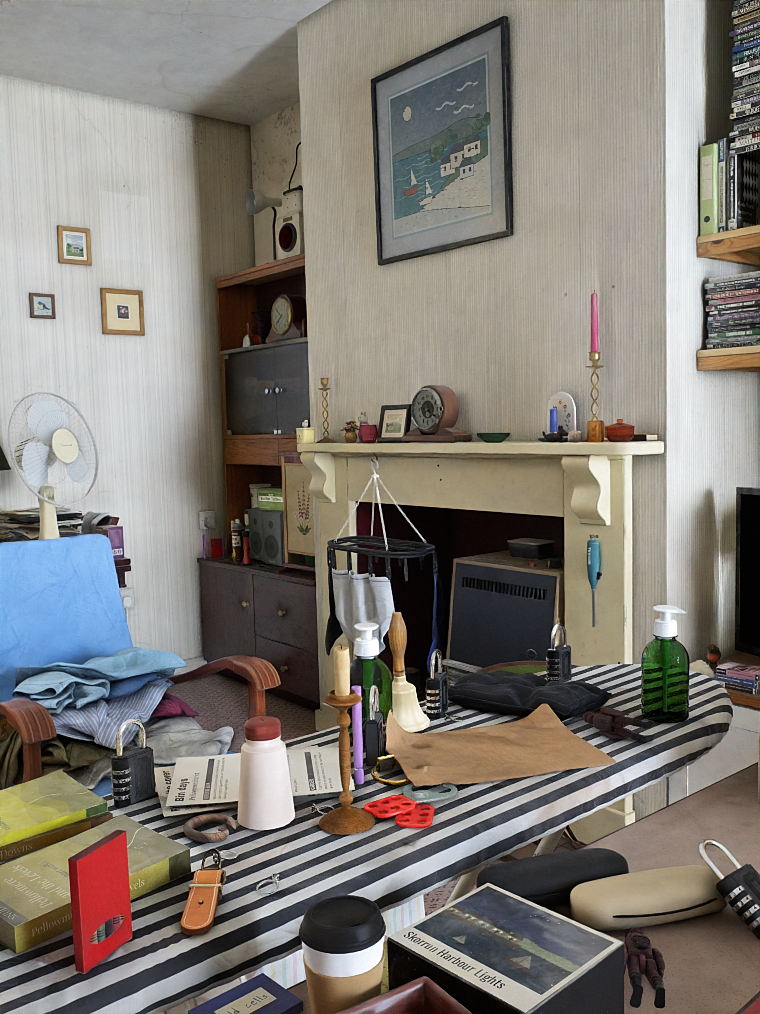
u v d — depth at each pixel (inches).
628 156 92.72
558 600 102.51
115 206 163.81
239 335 179.30
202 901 31.61
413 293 119.38
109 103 162.11
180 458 174.39
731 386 98.90
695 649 97.11
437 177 113.69
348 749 38.18
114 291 163.82
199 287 175.02
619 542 95.59
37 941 30.00
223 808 40.25
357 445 122.02
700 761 92.01
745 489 92.81
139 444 169.05
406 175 118.02
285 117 170.62
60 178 157.42
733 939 33.13
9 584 105.36
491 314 109.00
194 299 174.49
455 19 109.79
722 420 98.12
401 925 73.91
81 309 160.94
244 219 180.34
